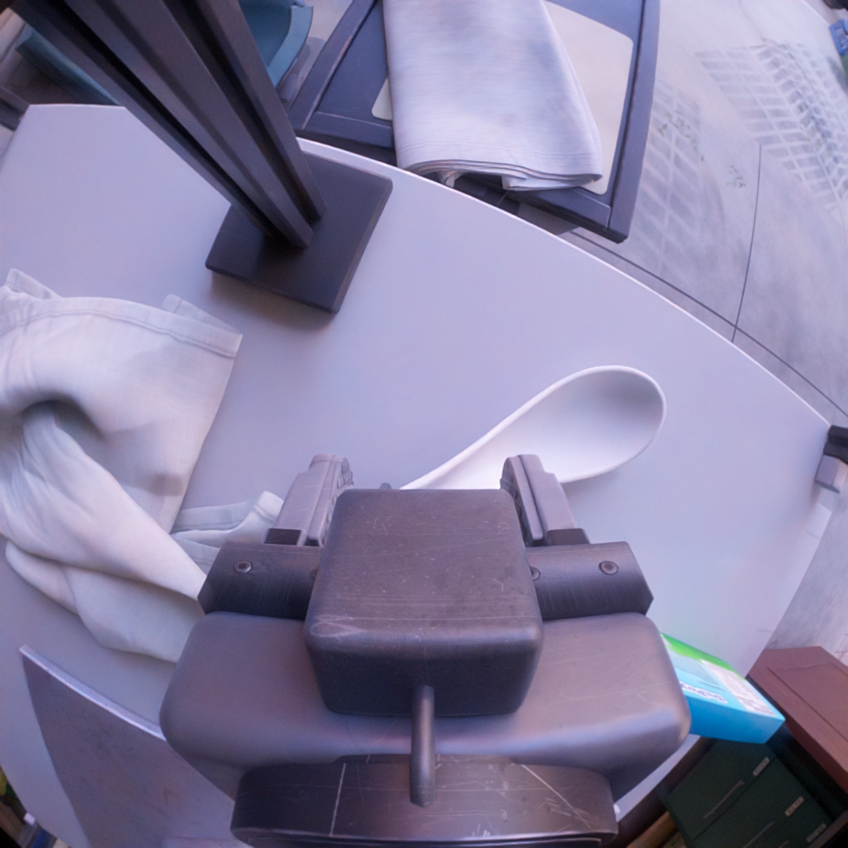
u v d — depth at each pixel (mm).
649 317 191
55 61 334
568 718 58
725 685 172
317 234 165
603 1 357
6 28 235
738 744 960
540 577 89
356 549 67
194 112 55
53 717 190
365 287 181
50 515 155
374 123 373
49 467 155
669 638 212
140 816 210
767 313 976
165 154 163
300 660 69
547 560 93
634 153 386
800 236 953
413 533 70
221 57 54
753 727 148
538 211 454
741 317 971
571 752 54
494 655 52
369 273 180
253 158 85
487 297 185
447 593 59
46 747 195
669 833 1079
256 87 68
